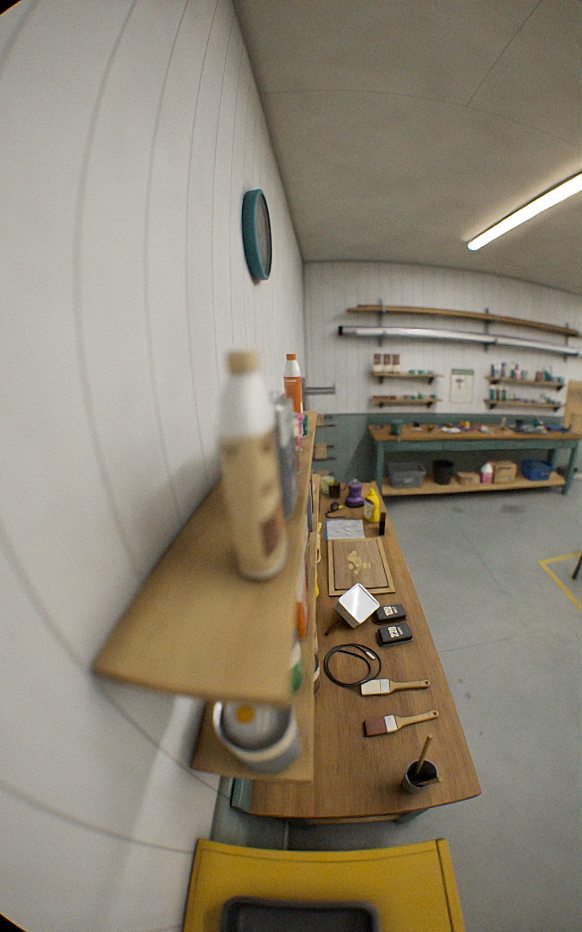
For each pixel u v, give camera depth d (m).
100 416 0.256
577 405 3.652
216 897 0.135
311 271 3.078
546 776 0.781
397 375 3.345
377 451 3.312
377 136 0.925
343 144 1.001
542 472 3.572
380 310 3.065
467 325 3.313
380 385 3.574
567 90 0.359
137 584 0.303
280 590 0.314
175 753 0.281
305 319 3.279
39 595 0.159
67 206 0.150
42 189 0.116
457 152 0.970
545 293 3.118
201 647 0.235
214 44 0.235
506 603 2.002
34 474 0.170
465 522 3.176
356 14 0.262
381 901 0.144
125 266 0.263
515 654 1.557
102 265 0.223
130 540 0.301
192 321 0.470
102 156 0.163
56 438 0.195
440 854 0.207
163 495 0.388
